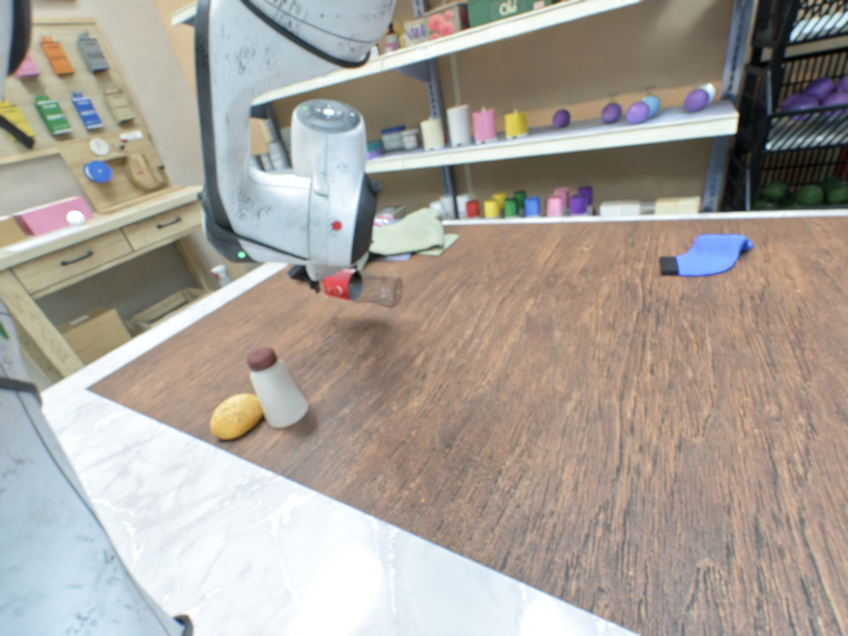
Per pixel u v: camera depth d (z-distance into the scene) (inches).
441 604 13.30
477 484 16.79
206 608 14.72
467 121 56.34
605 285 28.38
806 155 48.65
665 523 13.99
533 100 59.85
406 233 41.72
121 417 26.46
